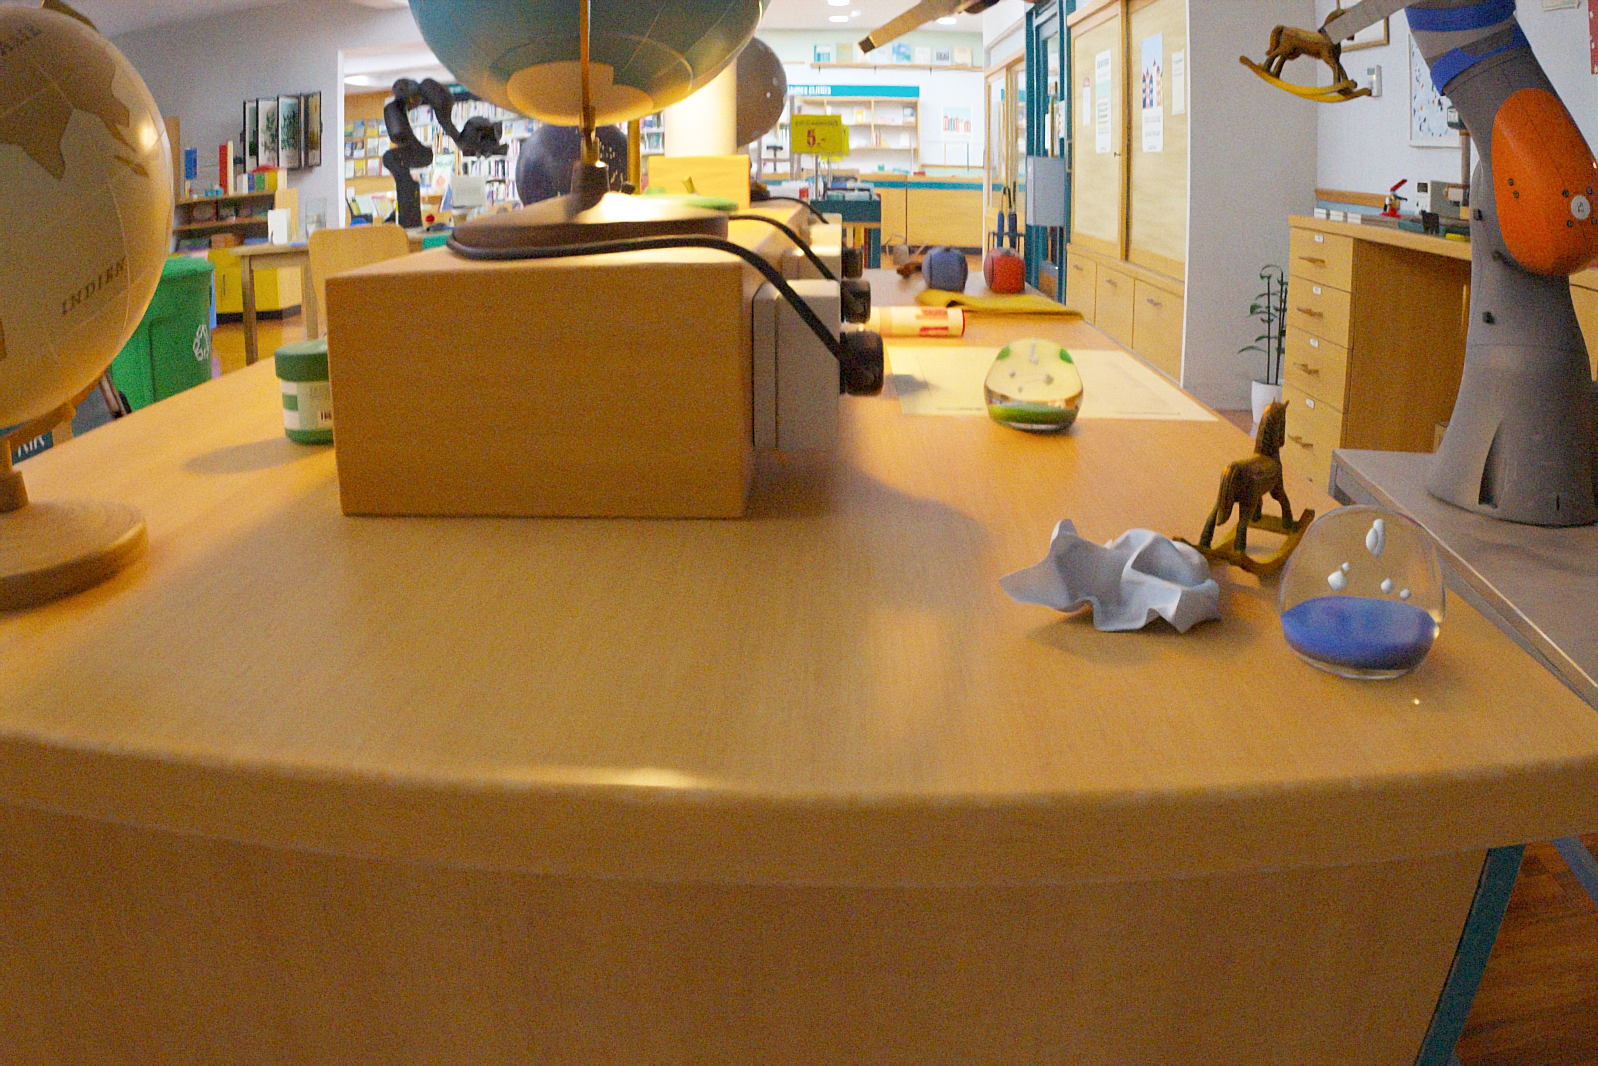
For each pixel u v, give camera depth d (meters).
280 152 9.945
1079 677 0.429
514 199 15.745
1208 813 0.346
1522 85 1.064
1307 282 3.416
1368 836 0.347
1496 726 0.369
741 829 0.353
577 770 0.364
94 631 0.458
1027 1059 0.411
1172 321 5.214
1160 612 0.461
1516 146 1.071
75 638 0.449
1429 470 1.395
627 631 0.475
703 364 0.599
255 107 9.975
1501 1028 1.215
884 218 13.546
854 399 0.932
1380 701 0.397
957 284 1.707
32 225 0.427
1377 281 3.067
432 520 0.622
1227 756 0.365
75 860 0.411
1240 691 0.412
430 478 0.621
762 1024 0.410
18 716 0.373
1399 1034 0.407
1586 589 0.954
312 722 0.388
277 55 10.171
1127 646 0.456
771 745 0.382
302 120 10.026
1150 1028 0.406
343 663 0.438
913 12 1.043
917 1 12.206
